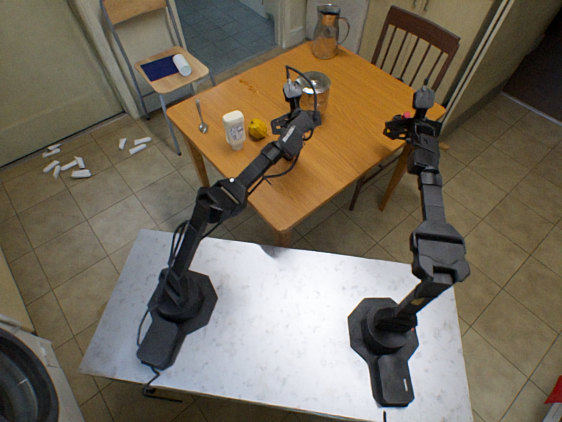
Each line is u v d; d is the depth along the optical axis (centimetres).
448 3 189.9
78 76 204.4
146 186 202.1
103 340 95.2
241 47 287.3
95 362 92.0
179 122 125.6
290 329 97.4
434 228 65.9
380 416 85.5
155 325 92.5
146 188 201.2
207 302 100.7
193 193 199.5
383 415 85.6
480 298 165.1
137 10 183.7
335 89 137.6
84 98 214.9
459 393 88.6
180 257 84.7
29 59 182.3
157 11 199.3
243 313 99.9
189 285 96.1
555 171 211.9
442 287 62.4
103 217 189.4
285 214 103.0
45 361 135.5
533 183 206.3
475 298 165.1
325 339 95.9
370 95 135.7
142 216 190.0
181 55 189.1
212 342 95.2
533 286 168.8
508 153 220.3
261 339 95.8
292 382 89.7
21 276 169.2
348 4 237.3
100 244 179.8
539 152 221.1
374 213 192.7
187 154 217.1
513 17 155.6
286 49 286.2
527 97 253.1
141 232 115.1
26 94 192.4
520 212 194.1
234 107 130.7
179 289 86.4
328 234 184.6
